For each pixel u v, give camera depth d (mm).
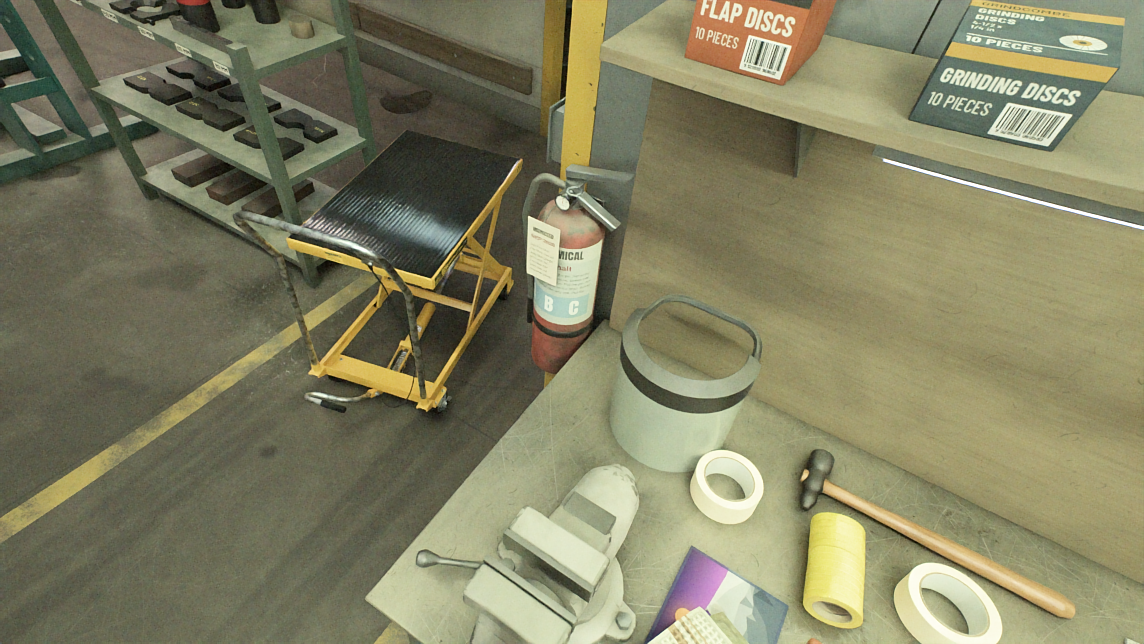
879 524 1050
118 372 2258
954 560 1004
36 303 2459
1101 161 614
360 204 1978
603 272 1294
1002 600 984
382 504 1959
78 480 1976
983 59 605
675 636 865
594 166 1147
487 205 2027
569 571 746
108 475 1991
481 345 2447
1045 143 621
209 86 2641
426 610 906
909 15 777
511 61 3428
